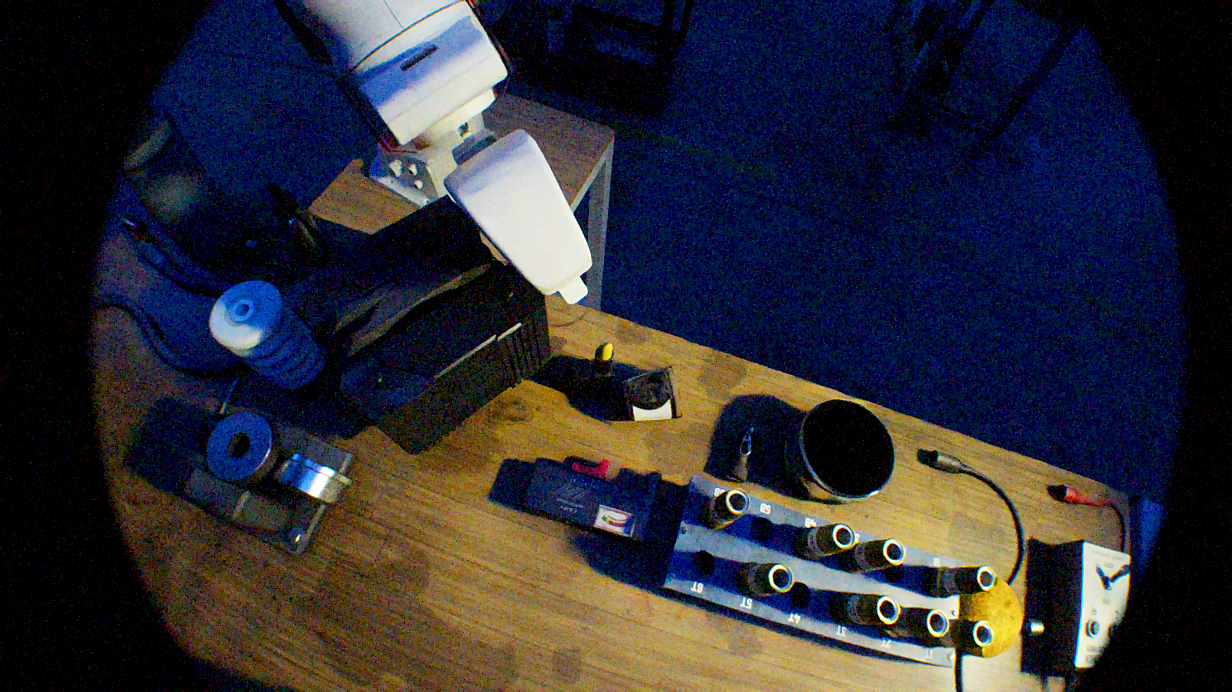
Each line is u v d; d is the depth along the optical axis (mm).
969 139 2325
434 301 349
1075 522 462
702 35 2428
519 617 374
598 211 1049
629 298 1620
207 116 1813
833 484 396
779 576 327
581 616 379
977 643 300
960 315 1764
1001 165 2264
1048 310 1845
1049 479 482
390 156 724
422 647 354
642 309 1606
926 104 2113
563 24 1897
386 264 330
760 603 357
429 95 208
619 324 507
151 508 363
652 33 2125
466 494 412
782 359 1581
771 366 1564
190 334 443
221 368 422
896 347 1658
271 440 331
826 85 2354
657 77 1851
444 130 266
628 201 1819
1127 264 2085
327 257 503
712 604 390
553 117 888
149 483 373
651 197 1842
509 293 330
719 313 1635
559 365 478
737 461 434
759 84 2277
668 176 1905
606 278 1646
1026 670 388
